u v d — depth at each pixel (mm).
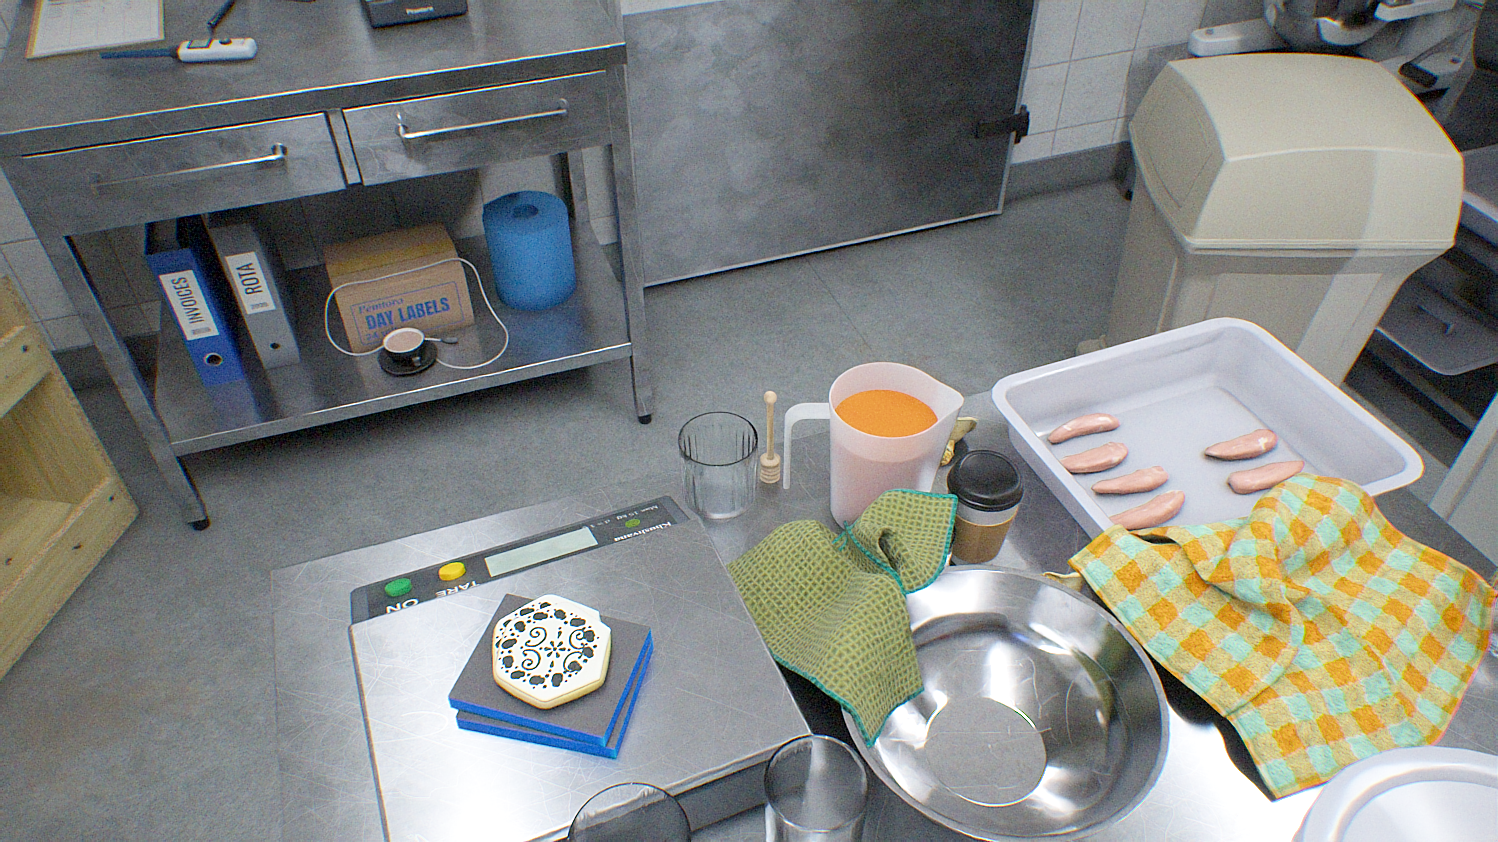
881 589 869
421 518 2286
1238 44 2833
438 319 2343
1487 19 2111
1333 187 1893
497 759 778
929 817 740
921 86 2736
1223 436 1133
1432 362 2377
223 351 2204
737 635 855
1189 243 1955
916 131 2818
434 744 787
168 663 2025
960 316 2786
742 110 2610
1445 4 2523
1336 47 2626
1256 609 910
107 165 1728
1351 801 628
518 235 2291
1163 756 772
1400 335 2447
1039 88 2980
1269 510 934
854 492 996
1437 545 1025
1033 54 2902
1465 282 2596
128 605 2126
